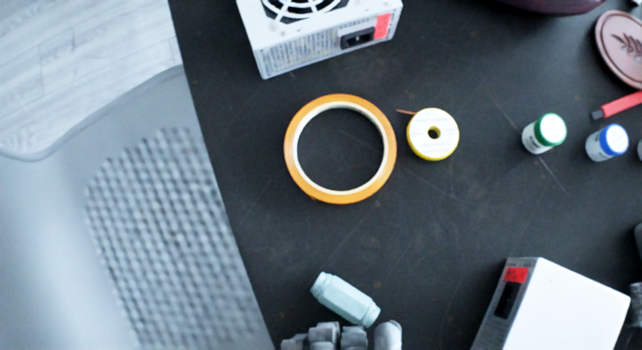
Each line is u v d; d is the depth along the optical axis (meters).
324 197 0.380
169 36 1.198
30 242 0.573
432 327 0.374
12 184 0.566
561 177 0.396
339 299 0.355
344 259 0.382
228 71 0.406
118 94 1.170
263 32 0.345
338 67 0.408
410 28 0.416
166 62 1.186
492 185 0.394
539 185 0.394
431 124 0.390
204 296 0.637
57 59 1.186
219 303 0.634
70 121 1.156
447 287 0.379
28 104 1.163
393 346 0.271
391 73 0.408
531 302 0.315
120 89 1.172
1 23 1.209
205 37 0.411
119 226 0.652
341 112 0.401
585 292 0.316
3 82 1.174
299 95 0.403
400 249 0.384
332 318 0.374
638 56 0.412
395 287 0.379
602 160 0.392
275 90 0.404
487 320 0.365
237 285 0.637
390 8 0.351
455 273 0.381
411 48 0.413
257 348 0.610
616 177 0.397
